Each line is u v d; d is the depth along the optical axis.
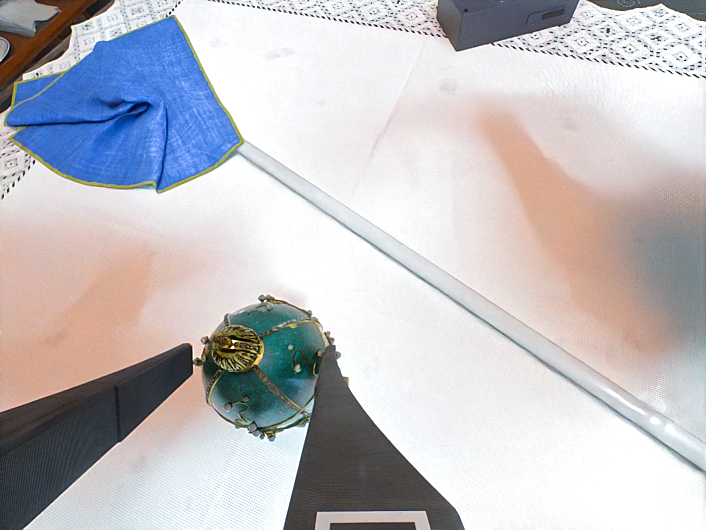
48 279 0.308
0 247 0.326
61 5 1.176
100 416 0.103
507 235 0.291
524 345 0.243
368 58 0.394
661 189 0.297
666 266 0.270
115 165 0.355
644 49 0.366
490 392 0.243
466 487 0.221
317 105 0.370
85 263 0.312
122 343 0.278
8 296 0.304
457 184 0.315
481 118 0.345
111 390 0.108
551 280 0.272
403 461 0.070
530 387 0.242
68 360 0.276
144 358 0.272
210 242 0.310
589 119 0.334
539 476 0.221
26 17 1.077
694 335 0.248
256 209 0.321
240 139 0.335
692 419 0.227
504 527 0.211
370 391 0.249
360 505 0.057
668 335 0.249
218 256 0.304
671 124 0.324
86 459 0.098
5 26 1.112
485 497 0.218
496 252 0.285
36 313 0.295
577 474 0.219
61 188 0.350
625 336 0.251
